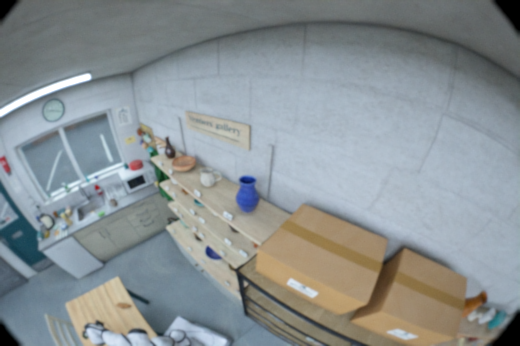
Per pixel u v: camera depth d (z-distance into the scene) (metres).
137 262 1.986
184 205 1.282
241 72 0.680
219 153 1.064
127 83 1.724
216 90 0.833
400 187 0.463
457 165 0.303
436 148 0.340
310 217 0.604
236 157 0.973
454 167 0.312
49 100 1.004
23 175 0.973
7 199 0.758
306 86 0.537
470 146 0.256
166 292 1.674
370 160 0.505
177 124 1.296
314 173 0.679
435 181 0.372
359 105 0.454
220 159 1.086
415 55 0.268
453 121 0.274
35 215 1.174
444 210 0.365
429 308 0.225
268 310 0.697
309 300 0.472
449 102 0.263
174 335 0.691
